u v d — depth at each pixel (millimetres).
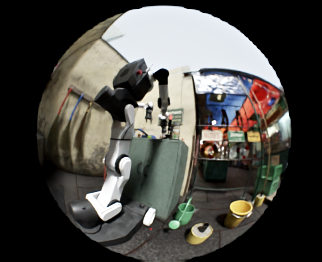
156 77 446
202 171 3224
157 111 1432
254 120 1721
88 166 726
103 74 802
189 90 1240
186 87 1299
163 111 738
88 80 579
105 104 276
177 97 1316
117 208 240
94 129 890
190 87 1253
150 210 397
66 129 386
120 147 398
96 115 903
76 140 581
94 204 146
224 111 1095
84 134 720
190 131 1011
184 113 1142
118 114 369
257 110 1187
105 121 1078
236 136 634
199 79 1116
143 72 399
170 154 606
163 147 657
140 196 588
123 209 330
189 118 1076
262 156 300
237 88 691
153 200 518
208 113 1261
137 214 326
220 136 751
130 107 403
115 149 385
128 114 397
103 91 233
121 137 403
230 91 760
